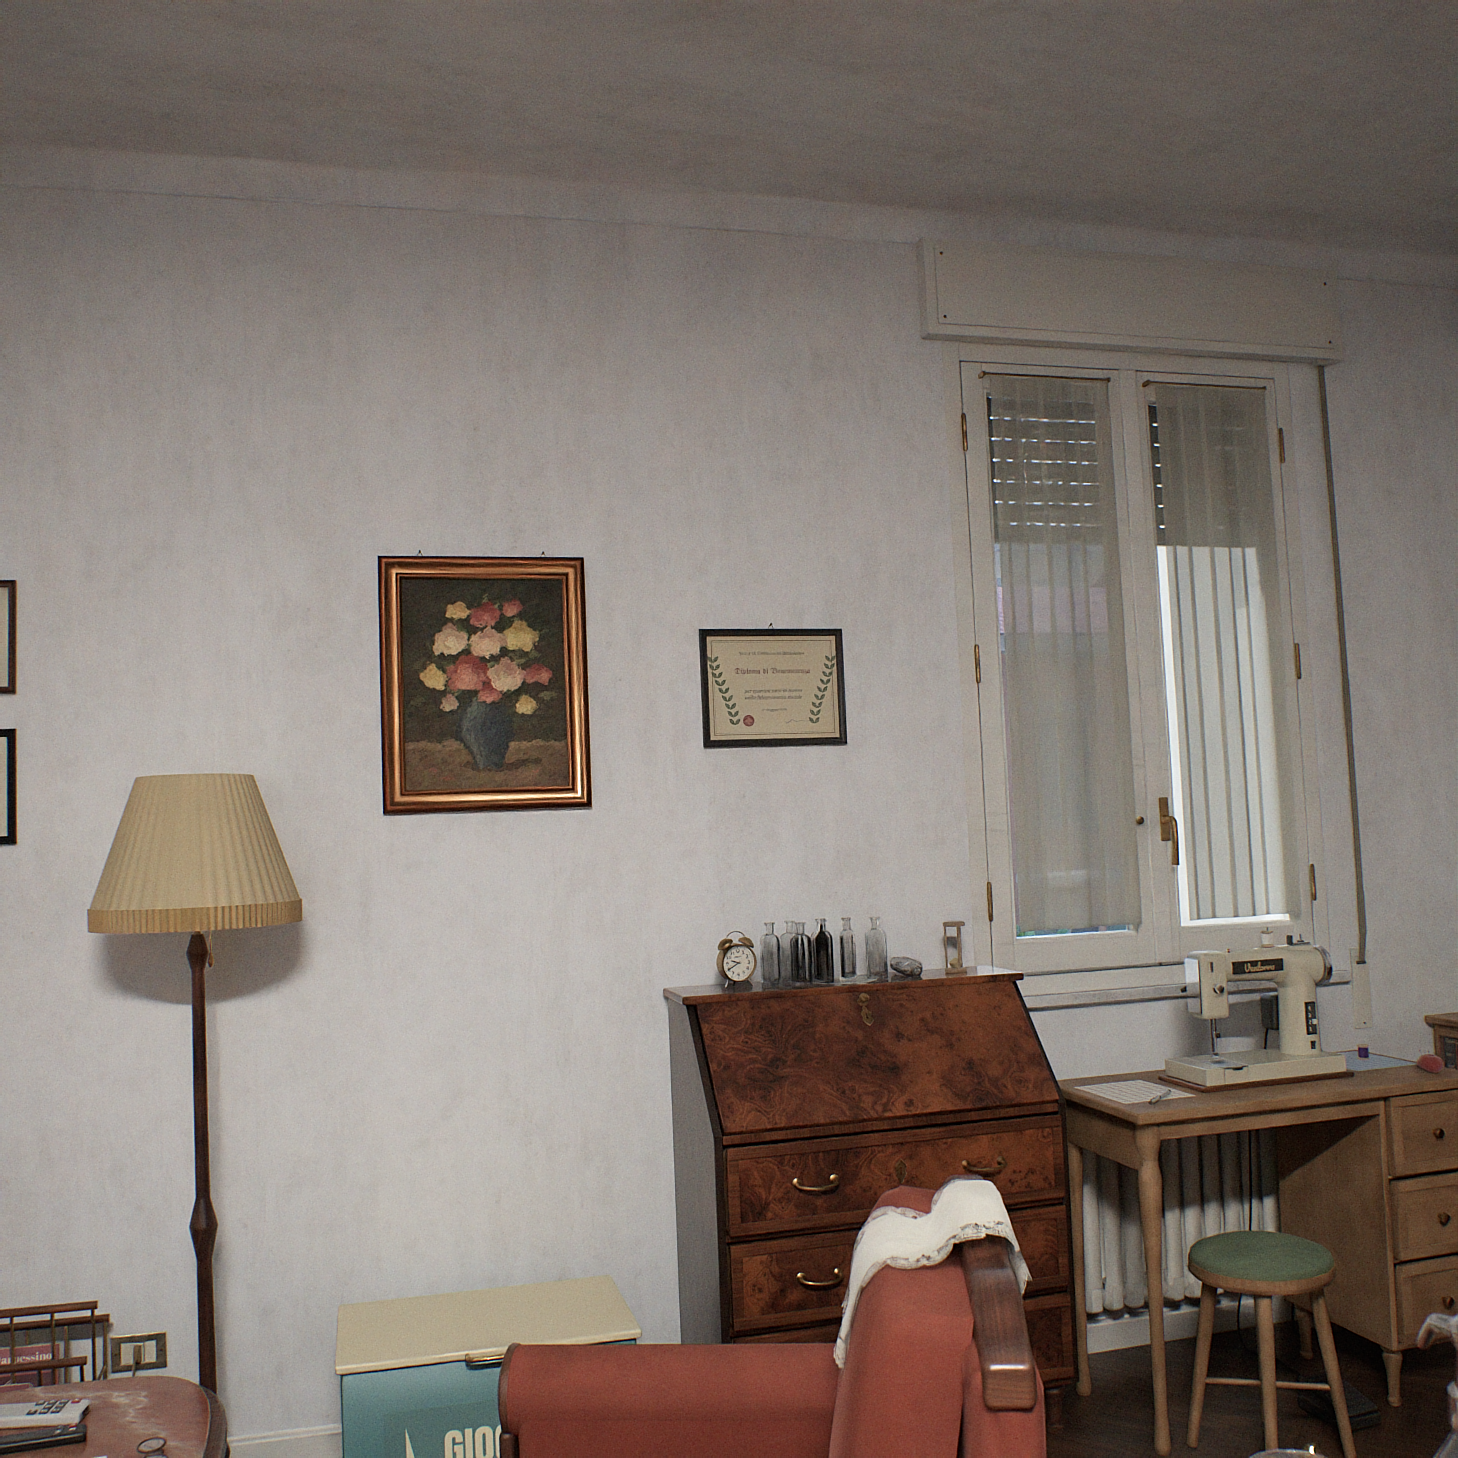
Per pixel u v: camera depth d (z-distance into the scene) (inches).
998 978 135.89
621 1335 114.08
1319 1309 118.03
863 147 137.55
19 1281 120.83
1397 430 165.00
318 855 130.26
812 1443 82.89
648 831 138.30
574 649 137.38
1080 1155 135.81
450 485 136.20
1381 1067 136.80
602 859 136.93
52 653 125.84
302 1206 127.31
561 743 136.62
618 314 141.91
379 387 135.25
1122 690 152.84
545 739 136.26
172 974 126.18
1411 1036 158.57
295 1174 127.40
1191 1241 144.98
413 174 136.37
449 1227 130.42
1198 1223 145.29
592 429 140.24
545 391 139.35
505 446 137.88
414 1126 130.40
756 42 118.12
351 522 133.53
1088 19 116.28
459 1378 111.16
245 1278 125.55
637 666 139.40
